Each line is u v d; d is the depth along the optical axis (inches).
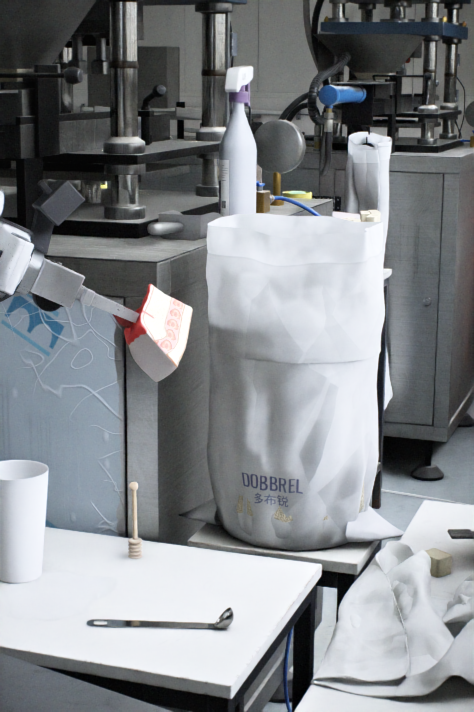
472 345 186.07
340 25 168.46
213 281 69.91
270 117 252.44
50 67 76.98
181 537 77.91
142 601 64.76
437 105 241.24
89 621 62.13
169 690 57.32
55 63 98.11
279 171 99.12
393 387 169.32
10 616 62.80
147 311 61.58
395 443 188.52
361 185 156.98
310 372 67.97
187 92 256.93
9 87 74.20
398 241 165.07
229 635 60.92
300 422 68.57
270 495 70.02
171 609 63.83
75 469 74.26
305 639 69.83
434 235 163.37
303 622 69.66
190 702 57.09
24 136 75.19
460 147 181.56
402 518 156.75
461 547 64.36
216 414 71.39
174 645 59.80
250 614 63.32
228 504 71.84
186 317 62.89
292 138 98.17
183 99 257.61
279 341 67.79
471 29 236.30
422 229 163.72
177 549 71.88
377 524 72.22
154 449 72.31
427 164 161.80
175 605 64.31
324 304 67.45
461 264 170.04
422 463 173.67
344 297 67.55
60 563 69.66
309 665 70.13
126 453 73.26
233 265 69.20
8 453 75.55
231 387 70.35
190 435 77.99
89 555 70.86
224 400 70.85
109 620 62.25
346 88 149.48
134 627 61.71
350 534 70.80
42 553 67.50
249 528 71.46
